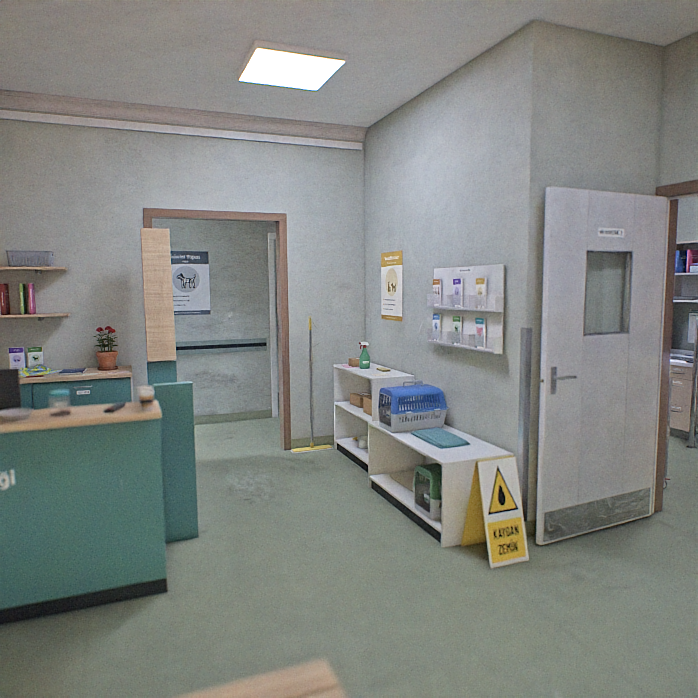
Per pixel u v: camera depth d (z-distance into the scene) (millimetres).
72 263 4576
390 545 3405
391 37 3379
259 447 5501
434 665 2327
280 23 3187
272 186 5114
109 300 4704
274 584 2970
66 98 4373
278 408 6918
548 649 2423
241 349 6512
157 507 2837
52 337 4574
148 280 4394
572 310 3301
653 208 3520
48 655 2412
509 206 3438
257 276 6519
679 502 4033
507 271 3485
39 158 4420
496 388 3646
